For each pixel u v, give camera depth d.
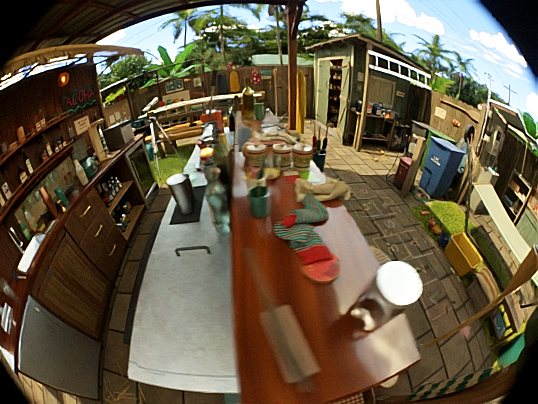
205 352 0.392
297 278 0.406
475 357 0.540
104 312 1.156
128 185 1.896
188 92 4.716
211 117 1.011
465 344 0.711
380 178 2.747
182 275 0.576
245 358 0.277
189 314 0.474
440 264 1.439
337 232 0.504
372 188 2.523
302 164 0.728
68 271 0.821
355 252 0.449
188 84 4.568
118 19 0.847
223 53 11.342
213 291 0.535
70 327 0.654
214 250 0.657
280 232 0.506
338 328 0.310
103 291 1.185
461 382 0.192
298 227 0.504
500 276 1.011
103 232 1.344
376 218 2.042
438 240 1.659
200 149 1.479
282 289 0.387
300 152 0.696
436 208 2.138
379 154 3.524
